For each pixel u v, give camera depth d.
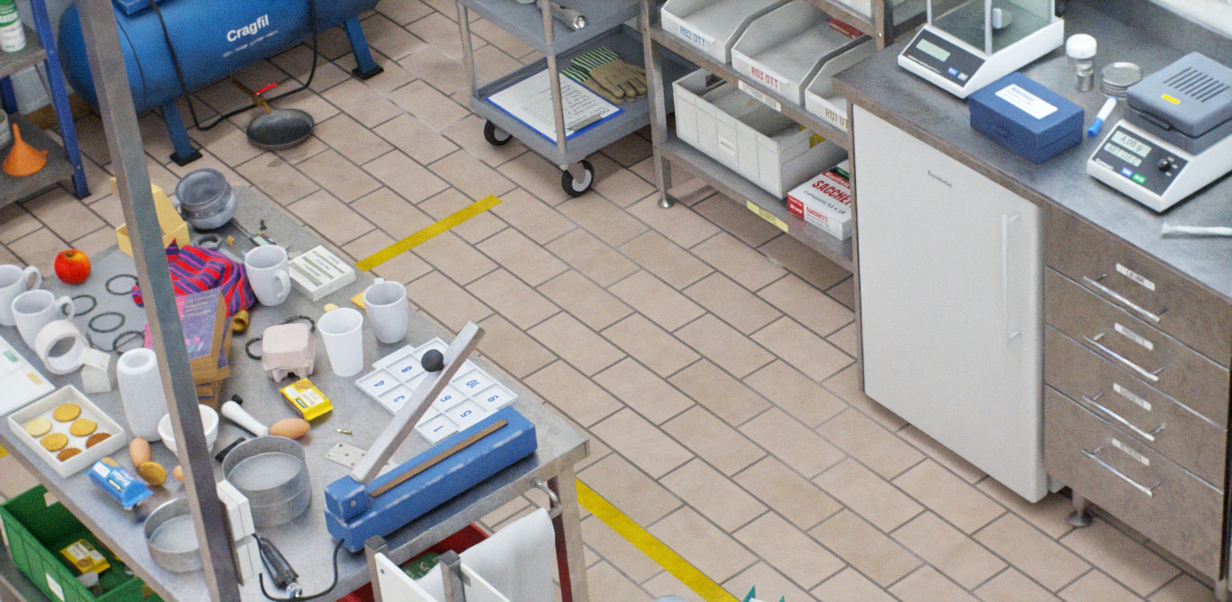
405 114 7.869
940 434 6.466
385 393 5.474
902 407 6.544
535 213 7.432
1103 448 5.995
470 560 5.145
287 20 7.790
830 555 6.276
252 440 5.255
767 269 7.151
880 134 6.145
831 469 6.510
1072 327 5.899
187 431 4.702
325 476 5.296
